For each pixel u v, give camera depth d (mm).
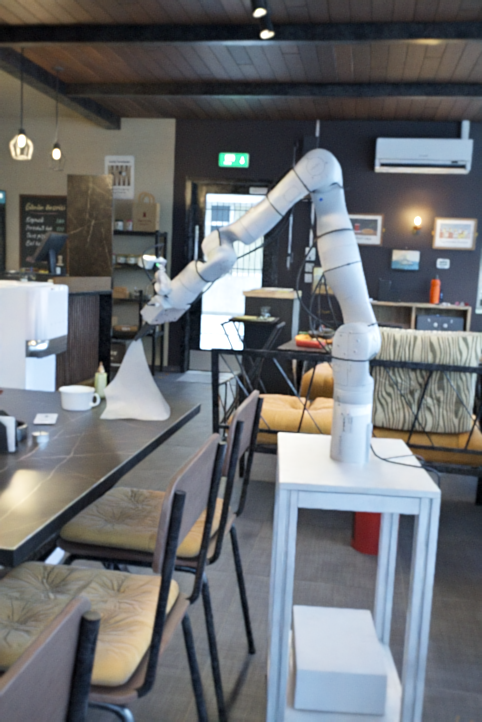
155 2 4156
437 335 2995
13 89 6480
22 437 1636
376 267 7237
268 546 2989
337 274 1664
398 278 7212
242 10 4219
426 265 7148
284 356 3128
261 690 1963
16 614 1351
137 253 7660
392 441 1912
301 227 7320
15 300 2393
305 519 3336
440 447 3085
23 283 2522
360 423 1662
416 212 7103
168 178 7502
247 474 2038
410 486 1509
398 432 3185
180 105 6786
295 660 1697
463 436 3124
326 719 1610
